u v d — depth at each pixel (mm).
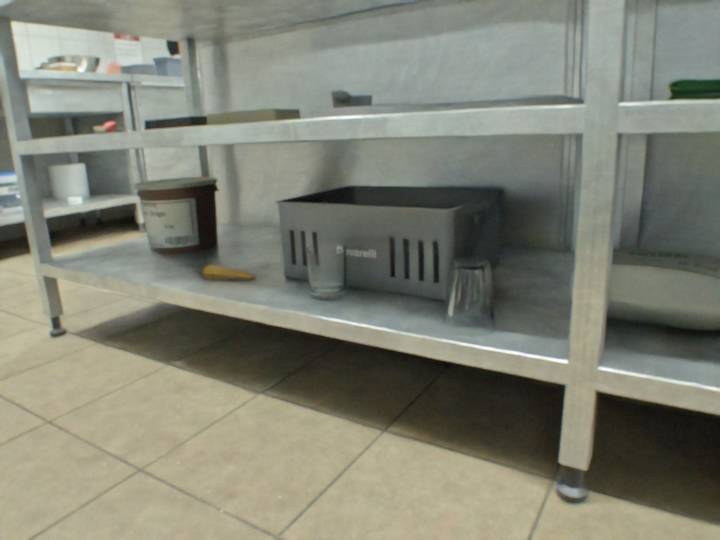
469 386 1086
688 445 844
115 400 1085
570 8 1180
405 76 1438
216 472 839
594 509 716
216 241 1524
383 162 1542
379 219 976
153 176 3084
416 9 1374
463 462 839
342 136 783
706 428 888
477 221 1434
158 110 3060
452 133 691
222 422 988
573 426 701
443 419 968
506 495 757
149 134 1015
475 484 784
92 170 3271
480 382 1101
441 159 1444
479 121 668
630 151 1112
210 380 1161
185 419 1002
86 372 1223
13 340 1441
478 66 1326
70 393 1121
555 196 1307
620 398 1006
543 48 1234
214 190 1457
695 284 717
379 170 1556
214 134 921
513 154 1336
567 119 611
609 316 796
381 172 1554
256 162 1804
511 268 1143
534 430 917
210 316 1577
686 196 1152
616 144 591
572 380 686
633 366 662
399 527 705
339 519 725
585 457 703
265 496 778
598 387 671
